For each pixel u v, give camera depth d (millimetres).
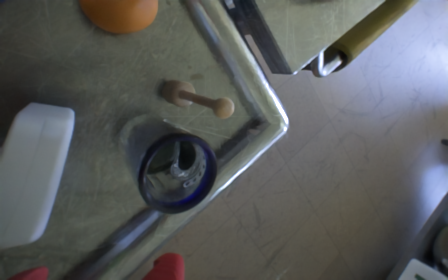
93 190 247
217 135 297
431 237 1591
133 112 259
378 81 1707
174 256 100
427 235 1573
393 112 1782
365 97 1663
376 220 1755
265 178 1375
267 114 303
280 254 1435
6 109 218
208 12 268
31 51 223
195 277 1234
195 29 282
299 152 1461
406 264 1497
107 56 247
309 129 1485
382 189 1767
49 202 176
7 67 217
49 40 228
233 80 295
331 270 1600
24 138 168
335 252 1608
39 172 172
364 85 1655
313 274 1541
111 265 240
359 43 414
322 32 329
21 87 221
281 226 1430
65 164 237
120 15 209
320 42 328
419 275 1436
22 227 170
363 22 436
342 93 1580
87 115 242
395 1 458
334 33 337
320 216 1545
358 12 353
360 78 1638
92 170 246
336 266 1617
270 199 1393
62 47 232
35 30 224
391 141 1785
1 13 215
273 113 304
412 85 1857
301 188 1477
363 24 432
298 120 1450
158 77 268
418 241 1556
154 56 265
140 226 254
